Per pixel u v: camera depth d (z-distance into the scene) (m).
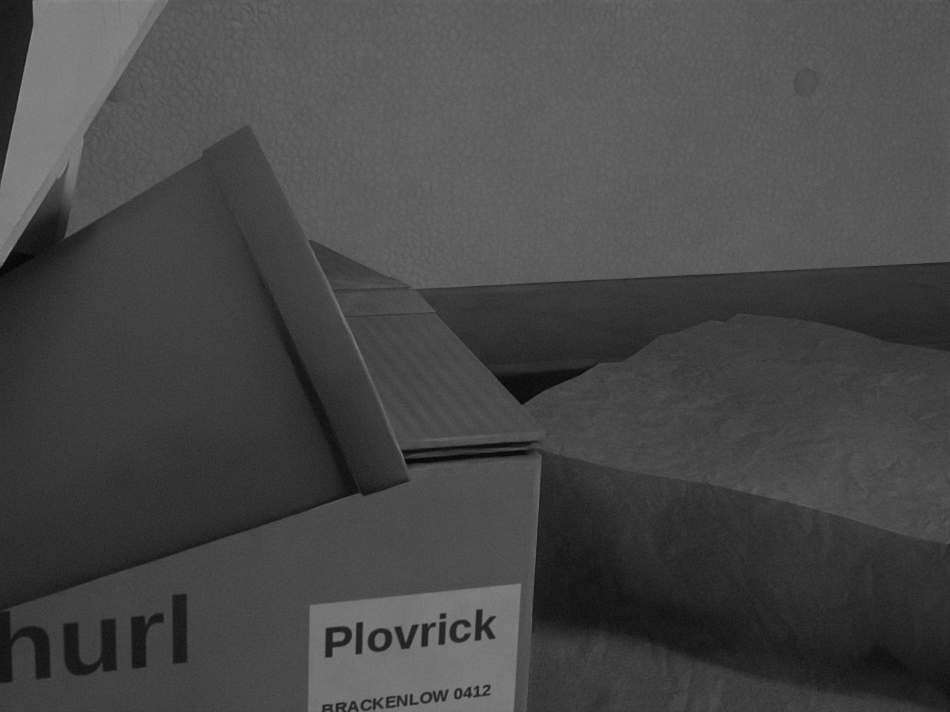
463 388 0.659
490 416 0.640
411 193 1.081
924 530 0.732
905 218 1.223
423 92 1.064
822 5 1.147
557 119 1.102
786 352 0.939
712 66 1.131
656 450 0.796
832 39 1.158
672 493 0.768
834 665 0.769
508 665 0.659
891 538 0.730
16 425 0.345
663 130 1.132
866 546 0.736
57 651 0.595
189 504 0.361
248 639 0.618
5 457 0.346
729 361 0.913
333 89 1.042
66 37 0.343
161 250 0.354
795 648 0.774
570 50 1.091
